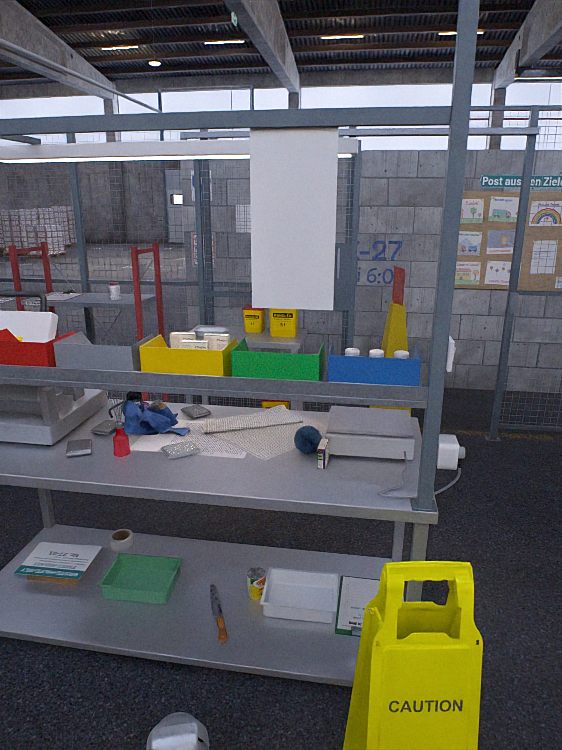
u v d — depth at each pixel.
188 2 17.304
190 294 5.336
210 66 22.303
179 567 2.225
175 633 1.931
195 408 2.192
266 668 1.784
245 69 22.814
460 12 1.125
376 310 5.091
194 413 2.139
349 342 3.932
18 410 1.961
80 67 21.301
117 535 2.462
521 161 4.509
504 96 21.602
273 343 3.429
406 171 4.679
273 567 2.295
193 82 23.734
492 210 4.648
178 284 4.065
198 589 2.159
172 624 1.974
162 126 1.312
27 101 25.244
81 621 1.982
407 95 22.651
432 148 23.124
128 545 2.407
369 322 5.136
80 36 20.176
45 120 1.352
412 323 5.074
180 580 2.211
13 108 25.449
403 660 1.145
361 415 1.903
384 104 22.899
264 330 3.761
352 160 3.597
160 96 24.109
